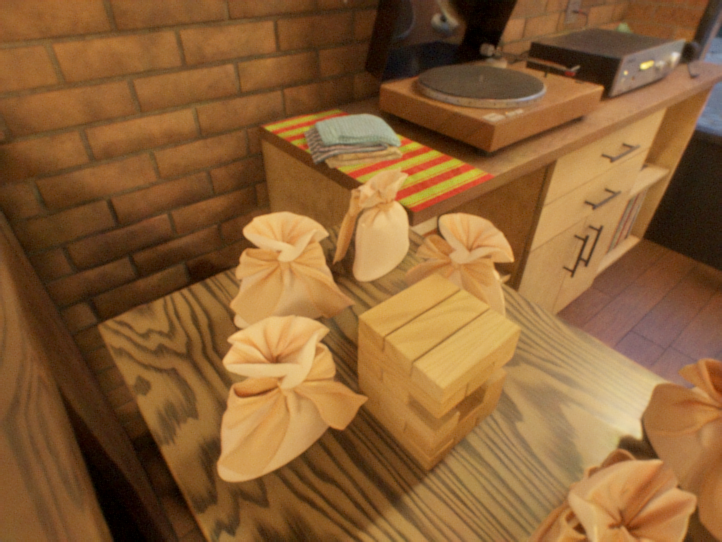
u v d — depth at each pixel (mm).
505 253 346
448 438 292
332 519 271
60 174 869
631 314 1890
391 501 281
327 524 269
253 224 355
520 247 1261
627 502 207
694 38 1866
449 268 369
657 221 2274
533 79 1071
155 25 849
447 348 266
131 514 488
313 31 1065
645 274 2114
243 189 1151
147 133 933
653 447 309
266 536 263
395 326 280
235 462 272
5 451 250
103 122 875
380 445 311
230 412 248
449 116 961
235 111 1035
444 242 375
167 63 894
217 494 282
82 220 932
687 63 1540
